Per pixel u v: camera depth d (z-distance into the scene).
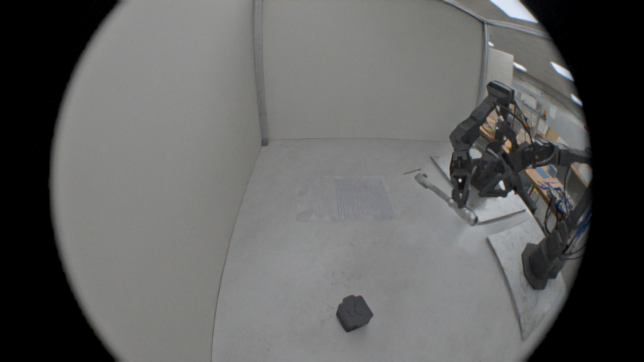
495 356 0.164
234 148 0.565
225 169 0.498
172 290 0.215
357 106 0.886
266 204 0.615
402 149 0.906
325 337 0.314
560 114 1.463
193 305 0.261
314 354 0.283
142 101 0.169
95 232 0.089
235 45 0.475
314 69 0.775
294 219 0.570
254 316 0.343
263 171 0.754
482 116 0.439
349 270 0.443
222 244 0.447
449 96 0.843
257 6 0.553
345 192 0.662
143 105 0.173
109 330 0.052
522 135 1.440
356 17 0.630
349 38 0.693
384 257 0.468
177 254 0.255
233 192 0.554
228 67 0.458
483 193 0.345
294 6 0.588
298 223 0.558
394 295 0.383
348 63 0.763
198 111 0.338
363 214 0.585
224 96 0.462
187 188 0.311
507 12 0.776
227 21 0.373
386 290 0.396
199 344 0.226
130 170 0.162
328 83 0.816
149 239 0.191
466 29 0.589
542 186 0.796
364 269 0.444
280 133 0.946
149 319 0.135
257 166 0.781
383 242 0.504
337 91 0.840
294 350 0.288
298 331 0.324
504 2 0.603
